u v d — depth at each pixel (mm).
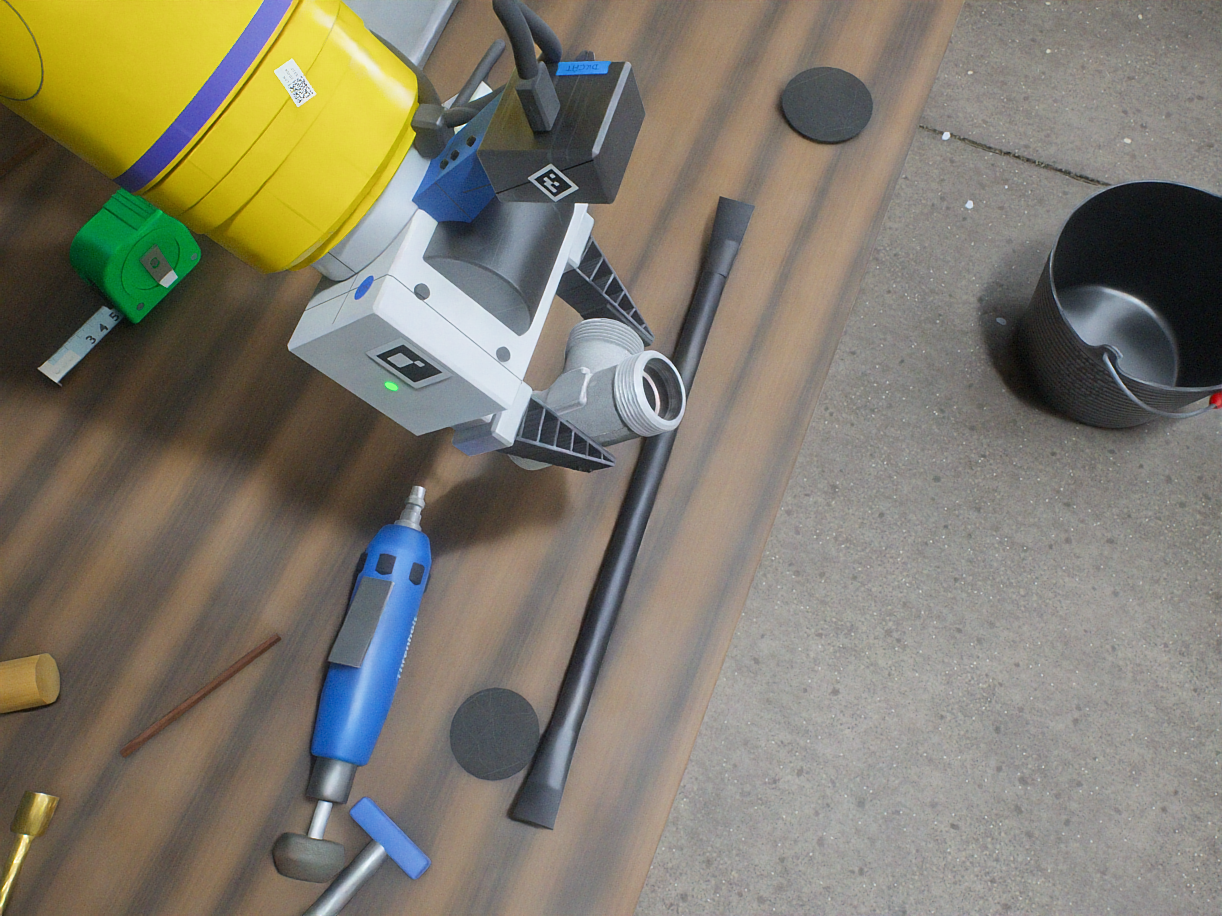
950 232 1740
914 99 746
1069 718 1458
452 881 557
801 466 1587
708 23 769
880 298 1694
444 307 381
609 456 461
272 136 336
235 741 581
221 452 643
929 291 1700
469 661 599
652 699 592
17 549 619
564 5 773
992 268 1717
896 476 1583
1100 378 1450
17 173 713
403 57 407
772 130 735
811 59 758
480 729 581
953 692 1468
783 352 673
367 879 551
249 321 675
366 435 648
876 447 1600
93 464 639
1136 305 1689
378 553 583
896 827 1403
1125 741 1448
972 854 1393
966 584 1524
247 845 562
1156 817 1413
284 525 626
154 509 629
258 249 367
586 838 565
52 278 684
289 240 361
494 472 640
